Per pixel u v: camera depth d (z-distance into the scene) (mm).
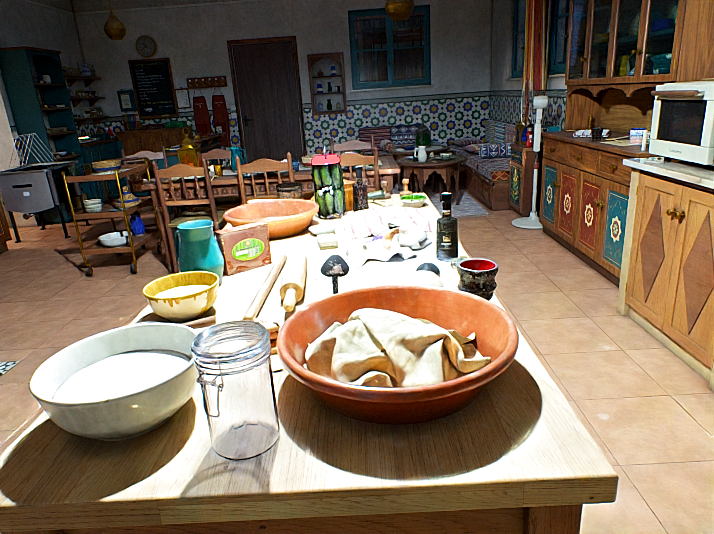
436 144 7464
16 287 4141
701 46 2749
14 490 675
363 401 687
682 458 1825
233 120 7957
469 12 7455
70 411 684
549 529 700
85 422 695
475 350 910
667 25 3009
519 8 6454
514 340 788
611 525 1573
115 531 733
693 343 2301
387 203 2127
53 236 5780
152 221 6192
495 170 5459
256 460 700
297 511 649
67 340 3112
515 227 4869
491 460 669
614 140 3442
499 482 635
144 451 734
